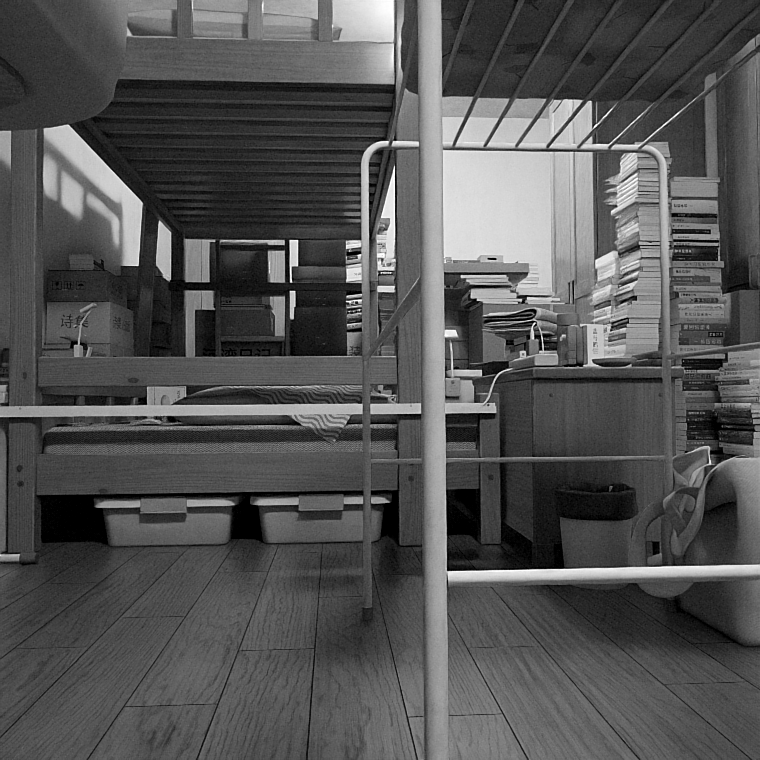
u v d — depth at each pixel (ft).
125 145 9.414
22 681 3.613
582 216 13.050
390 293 14.200
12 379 6.730
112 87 1.274
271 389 7.290
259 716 3.190
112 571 5.977
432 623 1.529
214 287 13.479
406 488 6.923
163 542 7.004
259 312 14.118
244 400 7.169
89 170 12.009
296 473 6.919
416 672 3.695
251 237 13.703
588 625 4.449
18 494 6.702
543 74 3.768
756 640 4.032
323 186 11.068
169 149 9.504
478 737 2.975
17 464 6.709
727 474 4.191
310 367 6.957
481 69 3.717
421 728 3.061
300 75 7.037
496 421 6.996
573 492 5.339
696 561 4.240
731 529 4.307
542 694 3.407
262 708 3.273
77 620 4.627
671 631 4.322
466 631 4.350
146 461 6.836
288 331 13.846
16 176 6.787
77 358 6.827
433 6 1.568
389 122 8.378
